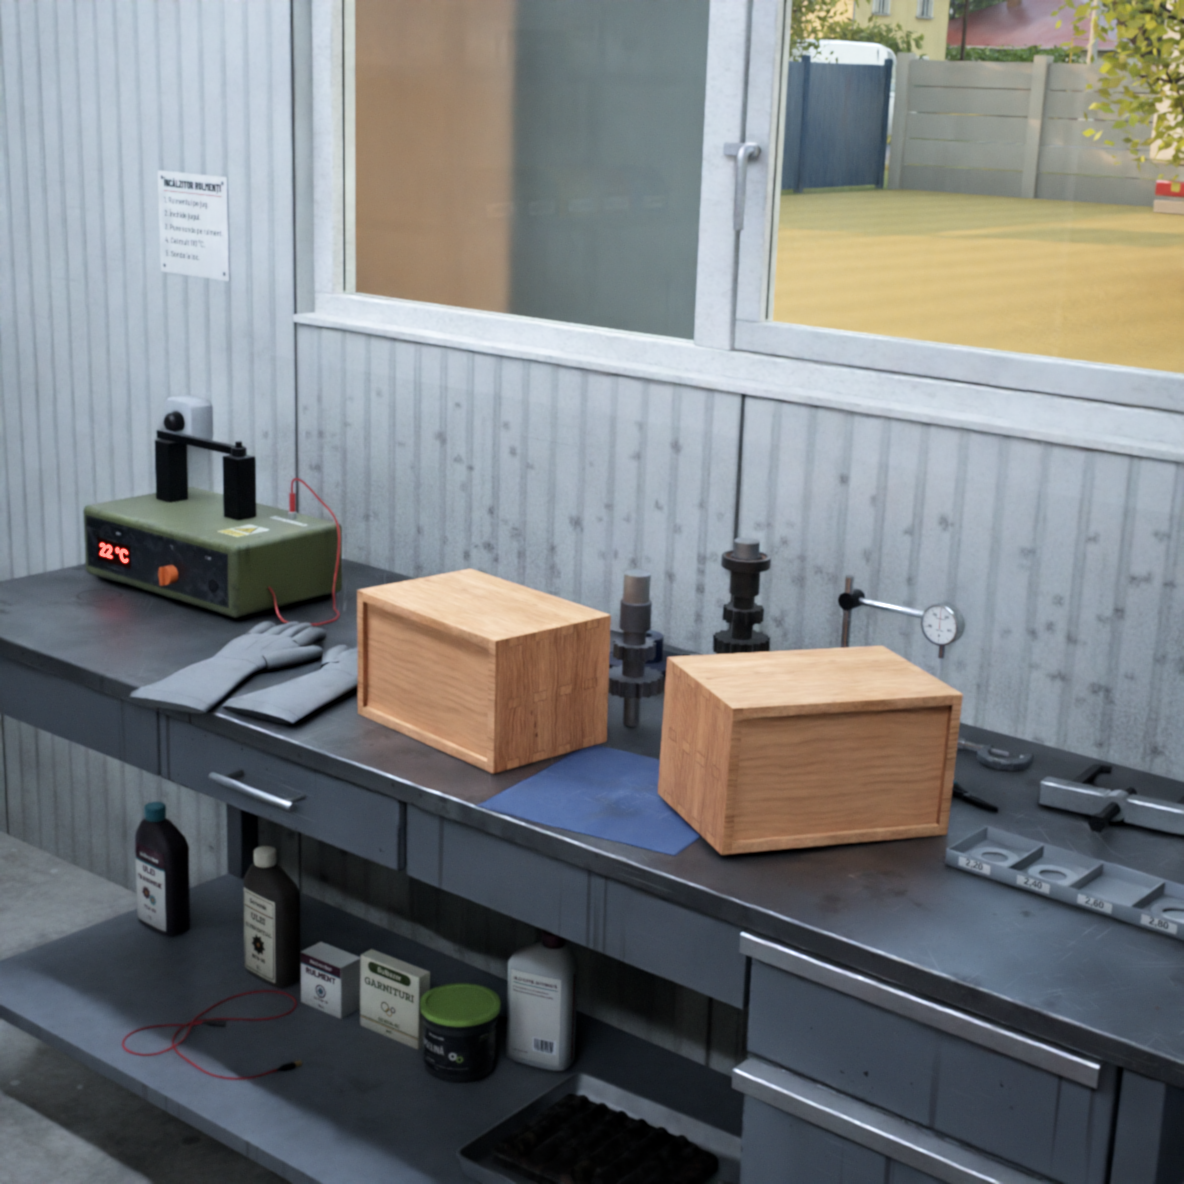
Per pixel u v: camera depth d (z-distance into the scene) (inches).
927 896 84.08
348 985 126.55
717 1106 117.50
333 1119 114.68
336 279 136.42
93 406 154.04
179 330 145.31
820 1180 84.46
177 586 123.64
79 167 149.38
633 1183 106.02
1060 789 94.06
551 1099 116.17
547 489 124.26
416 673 100.76
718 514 115.71
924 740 89.47
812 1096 82.74
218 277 141.09
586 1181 107.39
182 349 145.50
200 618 121.72
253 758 104.77
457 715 98.62
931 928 80.94
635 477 119.34
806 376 111.93
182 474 130.53
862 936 79.96
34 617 120.76
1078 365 101.38
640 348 119.44
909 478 106.70
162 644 116.12
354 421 134.79
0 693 120.14
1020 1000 74.92
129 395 150.76
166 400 144.63
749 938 82.75
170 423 143.30
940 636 98.96
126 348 149.88
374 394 132.98
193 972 132.36
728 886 84.38
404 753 99.21
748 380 114.25
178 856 136.01
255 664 110.82
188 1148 125.43
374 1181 108.53
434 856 97.02
